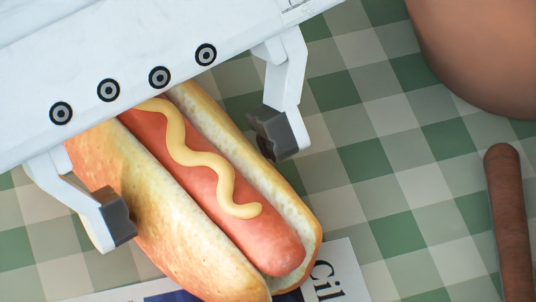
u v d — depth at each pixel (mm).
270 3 531
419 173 603
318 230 537
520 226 571
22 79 505
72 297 566
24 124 508
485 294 571
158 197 543
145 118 559
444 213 592
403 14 651
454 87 616
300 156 606
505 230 570
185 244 536
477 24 554
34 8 504
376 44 641
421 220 590
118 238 538
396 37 644
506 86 586
